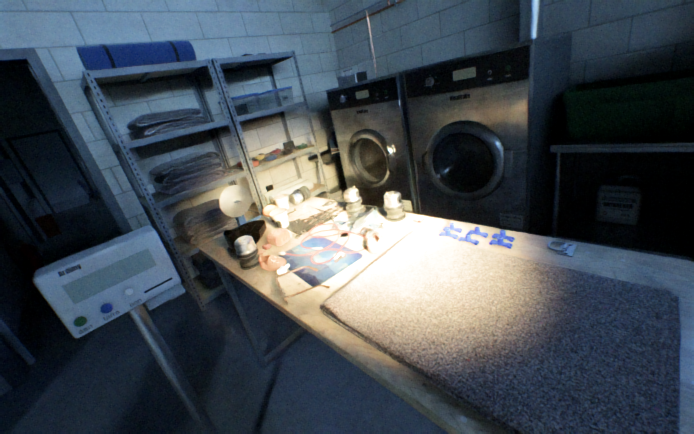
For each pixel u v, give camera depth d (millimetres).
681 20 1751
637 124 1638
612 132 1728
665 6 1771
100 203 8170
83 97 2140
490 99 1829
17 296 2733
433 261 931
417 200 2631
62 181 8284
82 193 8611
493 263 857
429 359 618
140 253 848
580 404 484
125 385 1901
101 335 2458
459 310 723
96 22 2135
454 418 522
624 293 664
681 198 2054
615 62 2013
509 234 1014
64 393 1948
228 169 2805
